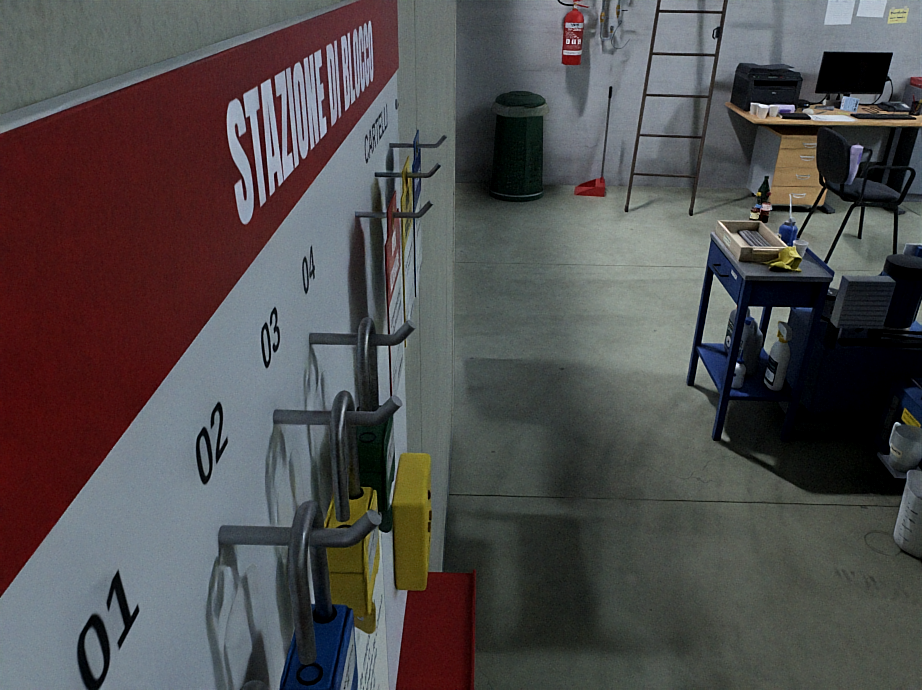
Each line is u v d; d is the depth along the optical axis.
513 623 2.316
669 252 5.226
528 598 2.406
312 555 0.260
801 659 2.208
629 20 6.087
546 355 3.865
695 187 5.910
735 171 6.626
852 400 3.129
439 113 1.683
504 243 5.353
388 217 0.470
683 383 3.626
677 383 3.626
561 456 3.089
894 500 2.860
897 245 5.402
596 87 6.333
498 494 2.867
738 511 2.794
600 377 3.670
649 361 3.819
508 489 2.895
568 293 4.575
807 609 2.378
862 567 2.544
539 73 6.295
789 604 2.395
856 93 6.086
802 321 3.244
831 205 6.257
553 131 6.512
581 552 2.594
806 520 2.753
